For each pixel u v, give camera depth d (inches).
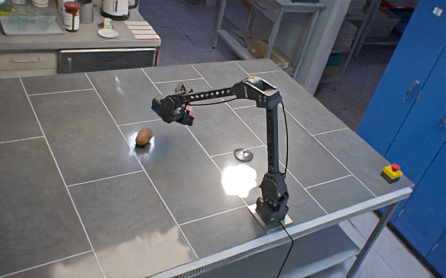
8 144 72.36
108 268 58.40
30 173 68.47
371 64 217.86
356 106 179.25
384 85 118.70
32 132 75.96
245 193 75.96
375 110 122.29
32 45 91.95
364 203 81.29
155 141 81.59
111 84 93.30
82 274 56.86
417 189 113.80
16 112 79.17
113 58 102.64
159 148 80.26
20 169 68.65
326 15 158.11
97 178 70.85
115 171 73.03
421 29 107.41
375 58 225.36
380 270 111.92
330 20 156.42
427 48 106.66
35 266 56.25
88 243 60.77
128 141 79.85
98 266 58.30
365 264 112.38
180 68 105.49
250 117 95.40
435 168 108.69
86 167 72.25
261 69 114.81
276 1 148.86
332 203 79.07
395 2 209.21
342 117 169.51
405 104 113.82
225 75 107.81
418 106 110.65
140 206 68.23
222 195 74.28
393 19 220.72
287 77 114.56
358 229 122.05
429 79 107.19
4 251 56.93
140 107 89.07
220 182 76.74
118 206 67.23
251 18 191.47
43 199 65.03
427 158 110.25
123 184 71.11
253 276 90.48
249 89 63.60
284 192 70.14
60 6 104.11
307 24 167.05
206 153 82.20
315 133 96.24
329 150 92.24
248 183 78.20
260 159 84.48
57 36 95.81
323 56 164.93
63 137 76.74
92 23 104.50
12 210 62.24
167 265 60.85
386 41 223.12
